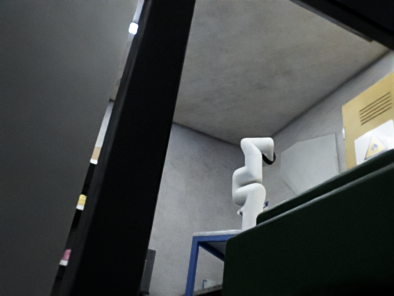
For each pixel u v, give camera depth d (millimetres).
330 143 2948
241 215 2199
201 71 3161
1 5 430
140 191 213
